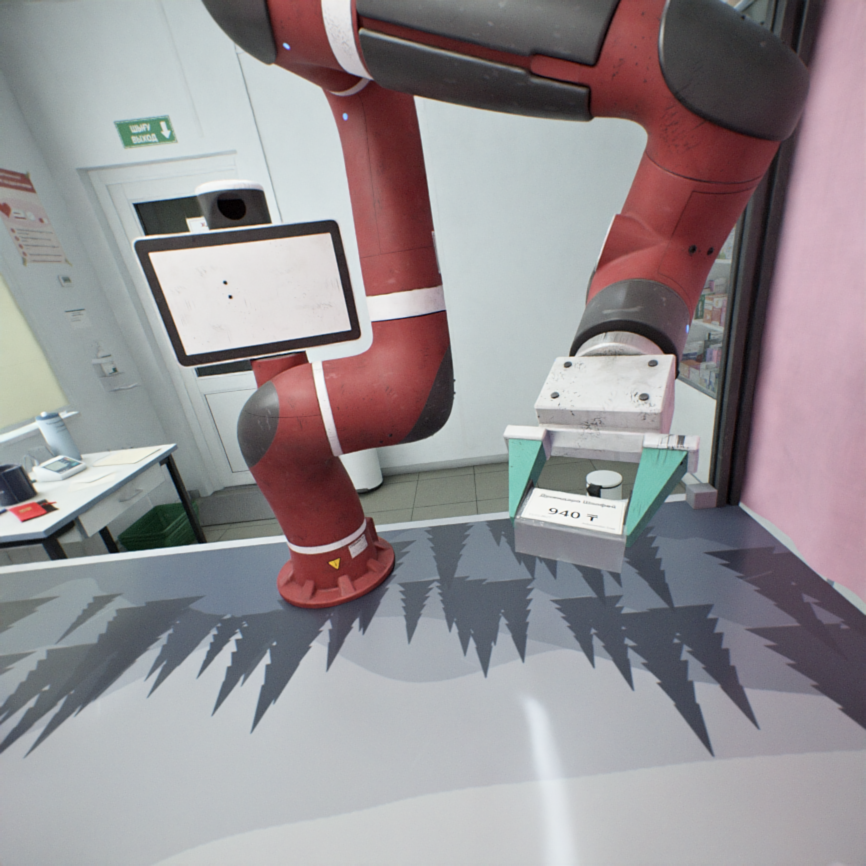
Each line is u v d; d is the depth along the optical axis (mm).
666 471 276
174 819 505
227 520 3170
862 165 582
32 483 1936
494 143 2687
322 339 695
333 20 374
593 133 2666
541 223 2840
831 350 649
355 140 572
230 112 2652
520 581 770
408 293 605
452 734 543
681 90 309
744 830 431
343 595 780
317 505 743
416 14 345
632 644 626
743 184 340
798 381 718
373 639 695
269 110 2644
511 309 3035
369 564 826
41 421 2171
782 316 728
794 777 465
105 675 708
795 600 663
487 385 3234
